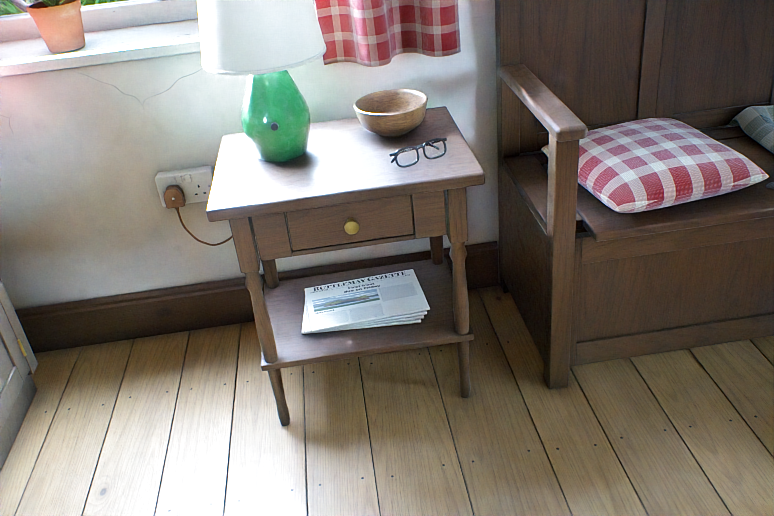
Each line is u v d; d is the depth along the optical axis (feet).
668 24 6.008
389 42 5.680
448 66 6.128
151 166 6.256
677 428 5.424
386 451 5.498
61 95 5.868
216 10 4.564
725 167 5.237
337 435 5.693
